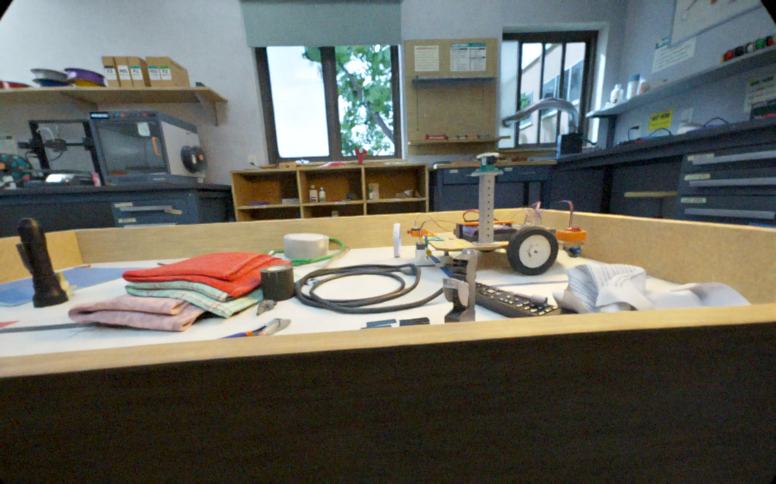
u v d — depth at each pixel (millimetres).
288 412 121
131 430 118
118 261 803
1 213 2389
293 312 394
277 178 2456
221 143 2385
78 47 2205
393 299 426
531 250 498
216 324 367
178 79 2115
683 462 138
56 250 736
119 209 1817
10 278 645
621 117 2465
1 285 602
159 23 2205
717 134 1262
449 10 2304
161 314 363
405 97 2405
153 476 122
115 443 119
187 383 116
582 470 136
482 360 122
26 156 2322
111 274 653
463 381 123
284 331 339
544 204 2290
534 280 484
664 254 457
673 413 133
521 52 2500
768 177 1126
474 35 2348
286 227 814
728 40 1742
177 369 114
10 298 499
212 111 2298
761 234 347
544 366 124
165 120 1859
